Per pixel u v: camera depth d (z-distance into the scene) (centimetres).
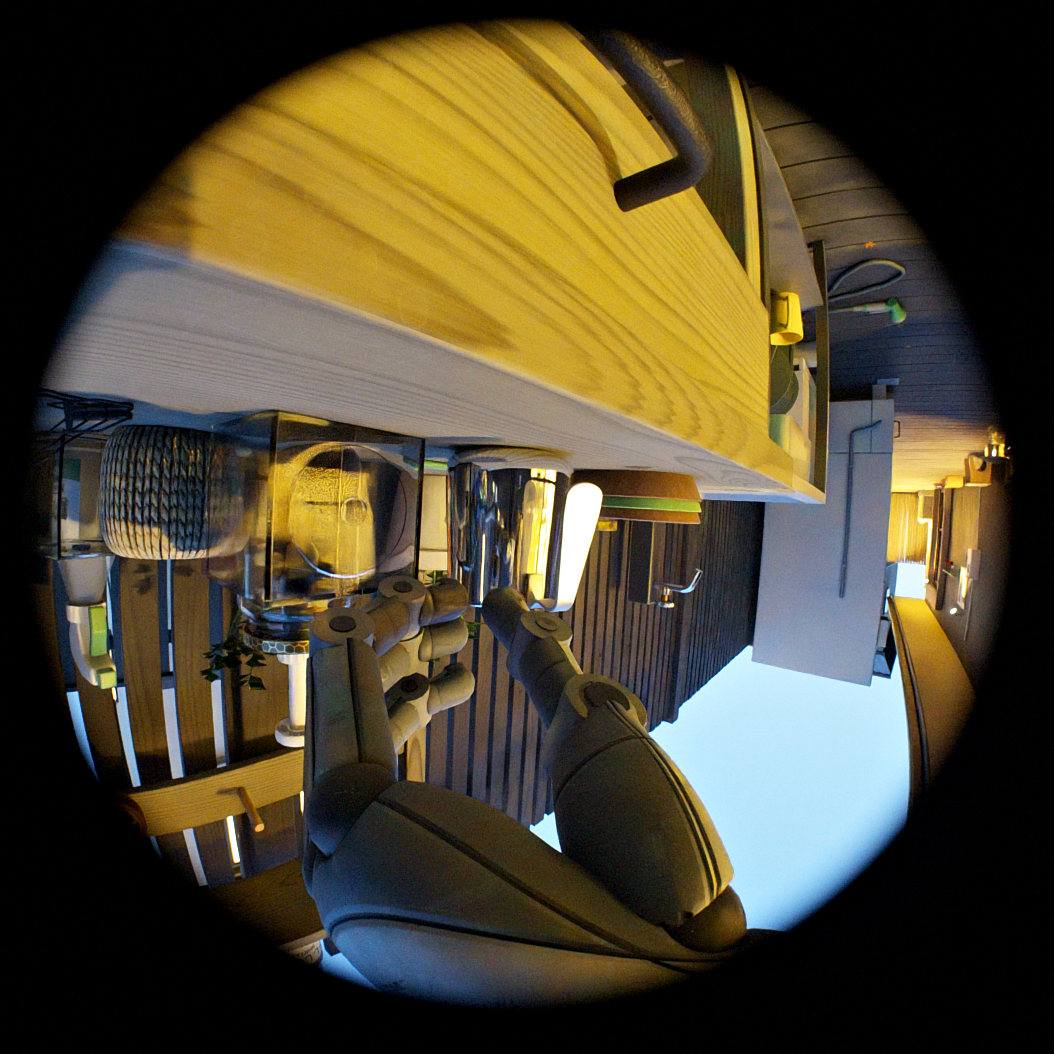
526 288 10.1
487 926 5.5
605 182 14.6
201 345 8.6
